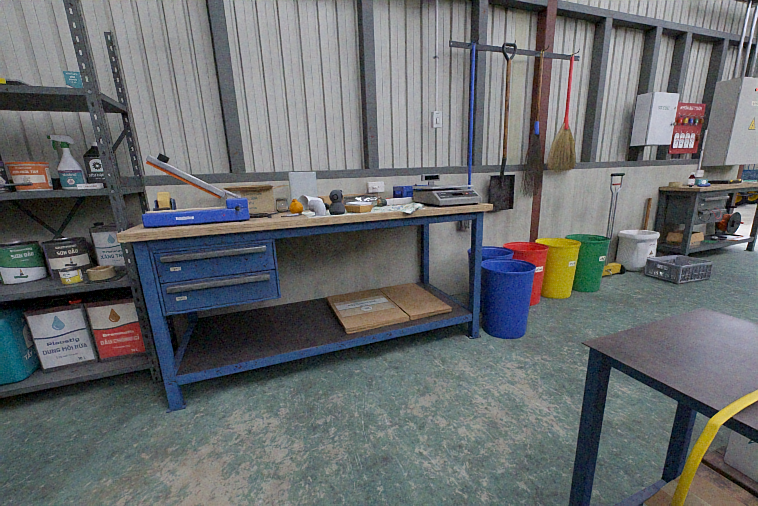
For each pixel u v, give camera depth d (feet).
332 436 4.419
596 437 2.220
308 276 7.726
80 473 3.993
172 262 4.591
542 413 4.694
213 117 6.644
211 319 6.898
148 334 5.527
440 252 8.890
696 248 11.332
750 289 8.935
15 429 4.758
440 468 3.883
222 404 5.127
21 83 4.604
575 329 7.087
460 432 4.407
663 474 2.879
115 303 5.572
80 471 4.021
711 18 11.133
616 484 3.610
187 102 6.433
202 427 4.665
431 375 5.666
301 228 5.127
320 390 5.377
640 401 4.861
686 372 1.795
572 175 9.977
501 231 9.475
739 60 11.157
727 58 11.835
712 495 2.257
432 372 5.750
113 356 5.749
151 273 4.518
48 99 4.724
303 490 3.672
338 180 7.485
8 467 4.116
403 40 7.701
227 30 6.409
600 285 9.645
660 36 10.018
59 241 5.468
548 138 9.759
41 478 3.944
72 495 3.713
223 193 4.855
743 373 1.769
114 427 4.726
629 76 10.377
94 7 5.671
